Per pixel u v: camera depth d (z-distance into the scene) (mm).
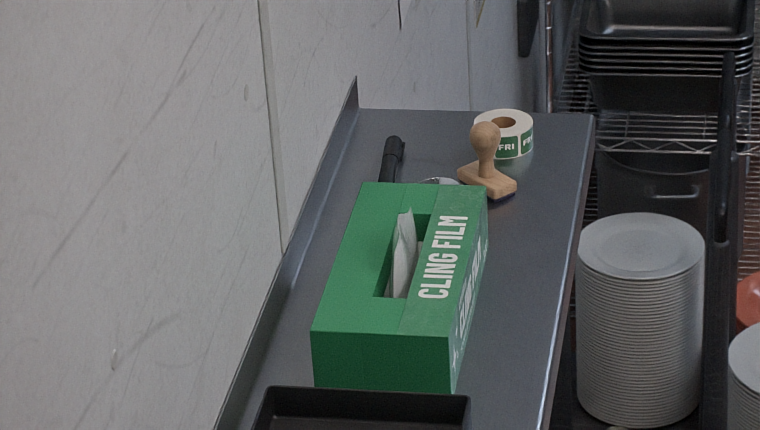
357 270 1817
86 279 1336
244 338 1772
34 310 1239
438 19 2824
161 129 1496
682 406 3732
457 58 3024
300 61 1956
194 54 1578
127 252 1423
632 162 4242
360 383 1756
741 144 4096
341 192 2083
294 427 1730
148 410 1489
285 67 1893
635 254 3660
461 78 3075
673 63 3824
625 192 4010
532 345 1822
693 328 3669
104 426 1386
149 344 1485
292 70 1922
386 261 1842
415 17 2627
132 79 1421
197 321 1615
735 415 3388
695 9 4005
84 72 1317
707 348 3238
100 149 1355
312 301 1906
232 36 1693
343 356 1745
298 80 1950
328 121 2098
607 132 4151
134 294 1443
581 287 3665
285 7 1884
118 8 1383
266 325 1838
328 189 2088
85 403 1343
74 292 1313
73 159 1301
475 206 1903
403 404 1715
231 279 1719
